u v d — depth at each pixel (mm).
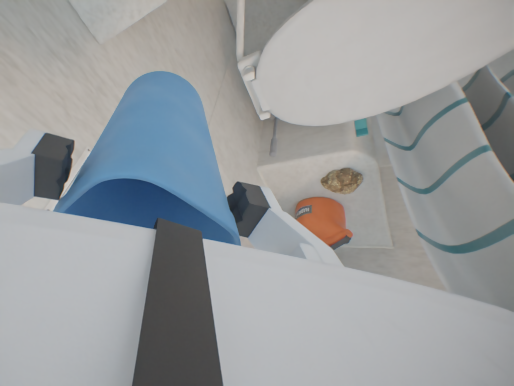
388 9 600
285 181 1067
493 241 632
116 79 480
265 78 757
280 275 66
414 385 58
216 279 59
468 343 71
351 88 718
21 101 338
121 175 76
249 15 991
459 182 693
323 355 54
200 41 787
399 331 66
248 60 779
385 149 1376
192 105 136
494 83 776
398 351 62
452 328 73
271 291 62
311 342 55
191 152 104
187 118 121
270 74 744
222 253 66
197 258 58
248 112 1064
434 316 74
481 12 603
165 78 142
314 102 770
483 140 673
